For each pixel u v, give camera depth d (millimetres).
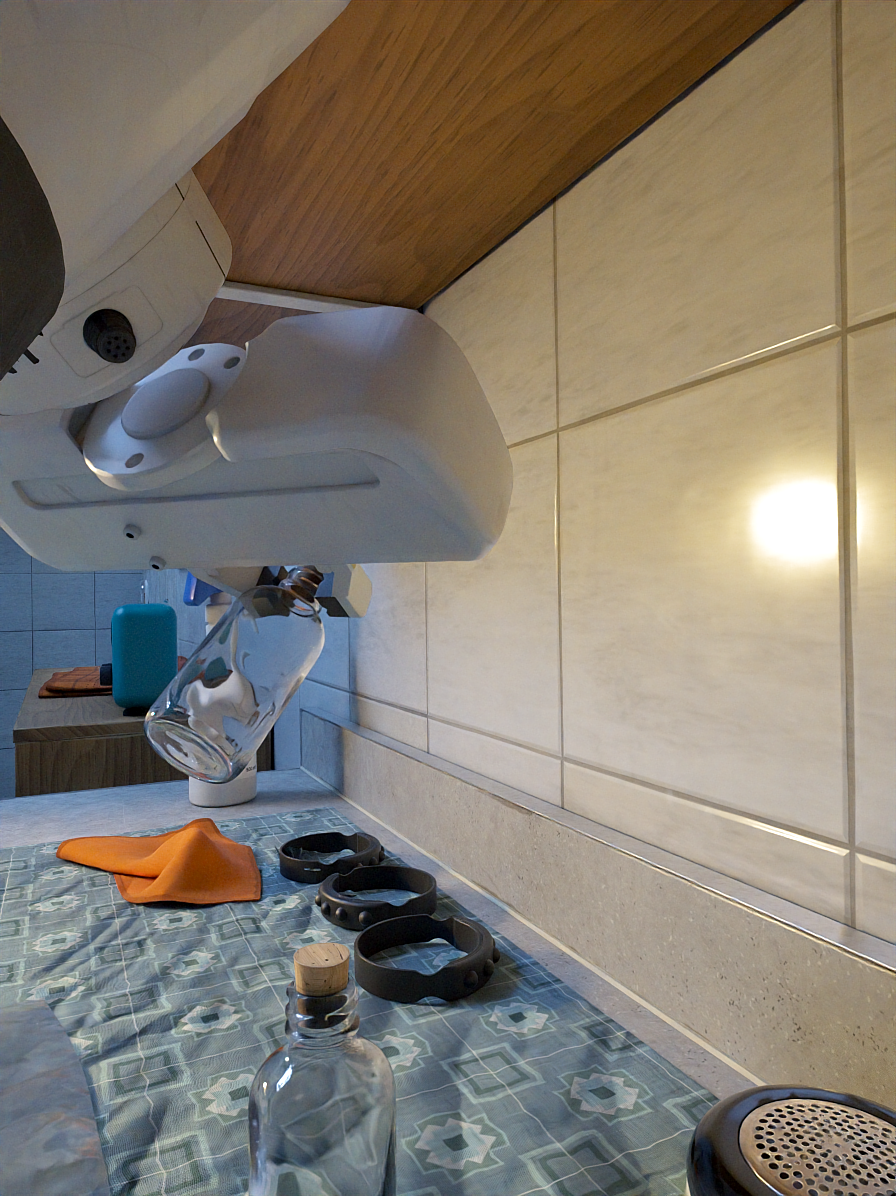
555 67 366
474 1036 365
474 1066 342
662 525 410
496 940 466
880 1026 281
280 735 1126
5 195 83
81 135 91
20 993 411
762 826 353
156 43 95
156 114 102
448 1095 322
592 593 464
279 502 262
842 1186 181
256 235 532
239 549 290
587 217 464
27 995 409
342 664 876
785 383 340
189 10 97
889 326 297
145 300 200
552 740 503
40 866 609
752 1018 333
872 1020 284
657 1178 275
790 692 339
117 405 272
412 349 231
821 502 324
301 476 253
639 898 398
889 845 299
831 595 320
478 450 246
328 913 492
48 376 201
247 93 123
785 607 341
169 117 105
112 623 1115
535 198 487
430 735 669
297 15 123
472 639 599
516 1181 275
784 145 339
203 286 212
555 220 494
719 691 375
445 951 453
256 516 271
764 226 349
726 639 371
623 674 439
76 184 95
